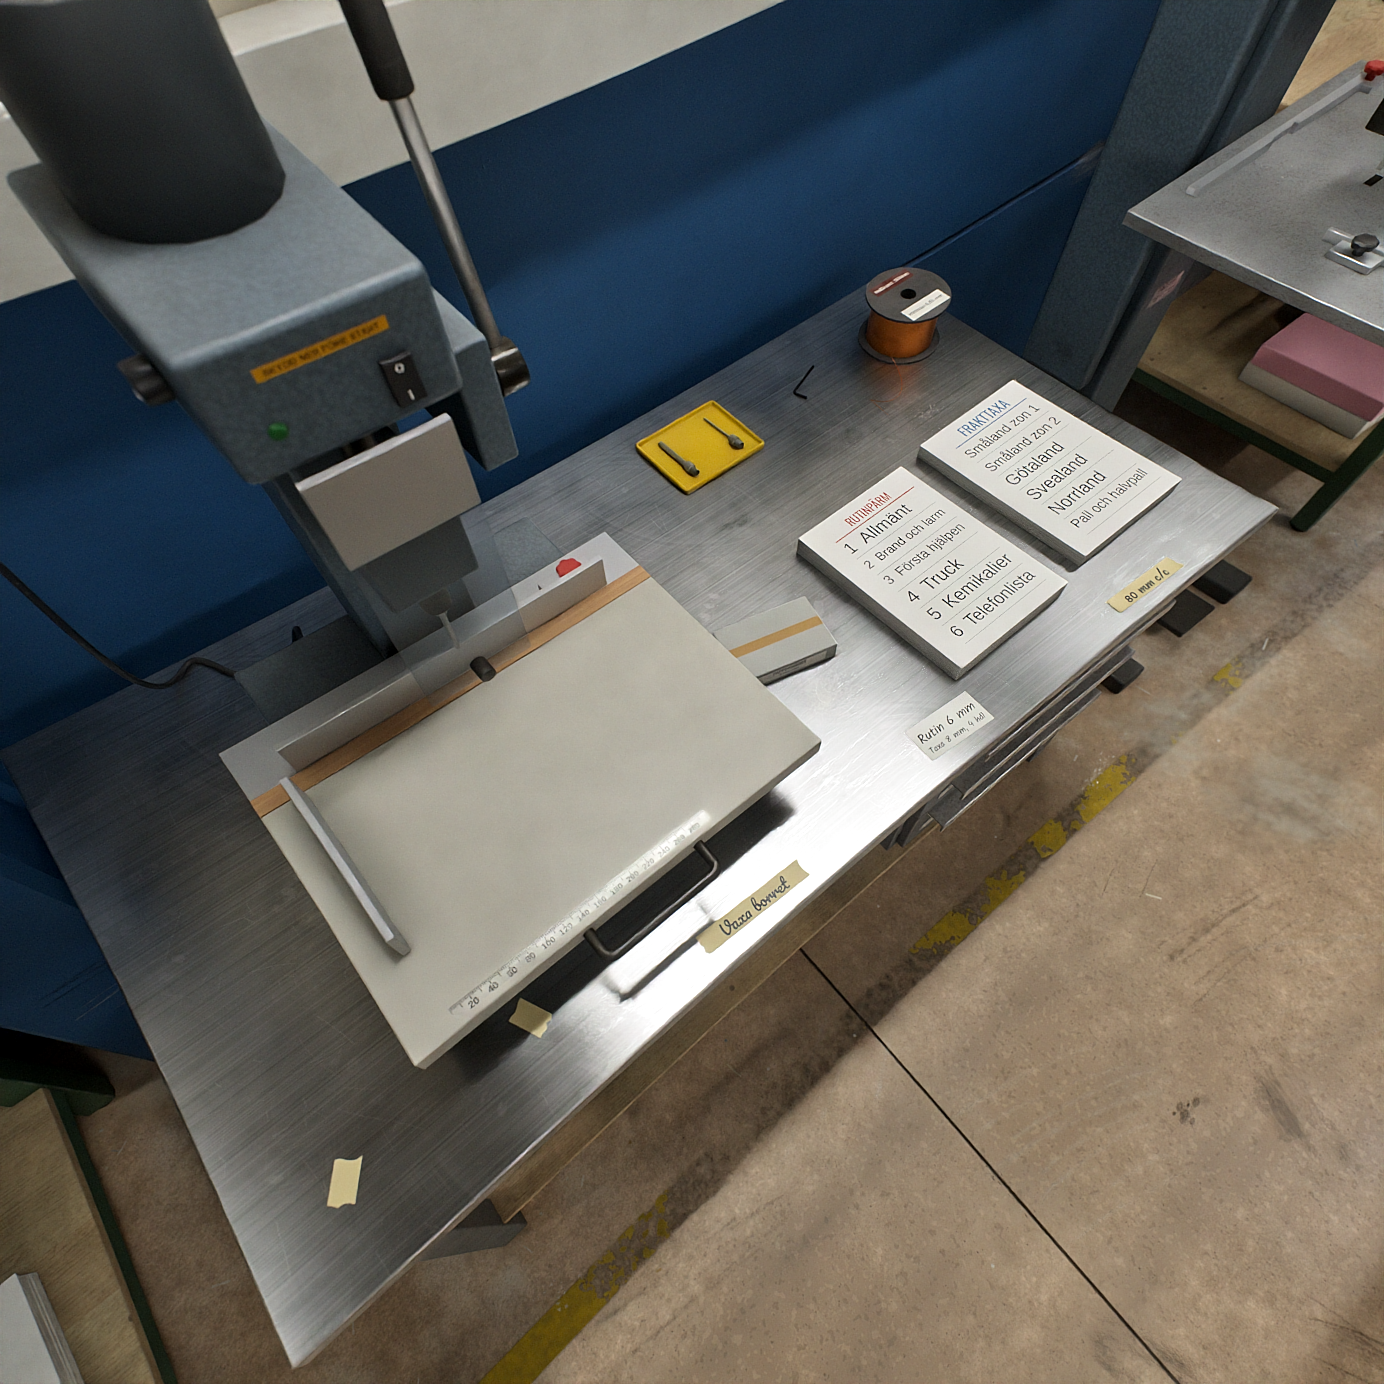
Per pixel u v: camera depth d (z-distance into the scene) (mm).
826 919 1544
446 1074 868
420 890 842
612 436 1348
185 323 537
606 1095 1400
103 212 563
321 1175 827
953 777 1051
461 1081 864
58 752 1059
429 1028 777
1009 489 1252
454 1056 876
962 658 1089
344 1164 831
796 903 953
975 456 1288
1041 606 1146
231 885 971
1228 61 1327
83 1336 1267
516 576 1087
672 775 905
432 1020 780
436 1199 816
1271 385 2225
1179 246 1325
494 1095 857
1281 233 1311
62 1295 1291
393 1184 822
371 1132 844
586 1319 1423
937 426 1354
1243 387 2262
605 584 1040
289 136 842
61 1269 1306
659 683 966
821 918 1545
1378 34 1905
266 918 951
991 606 1132
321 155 868
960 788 1290
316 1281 788
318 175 619
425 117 906
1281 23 1297
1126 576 1194
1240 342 2350
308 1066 875
